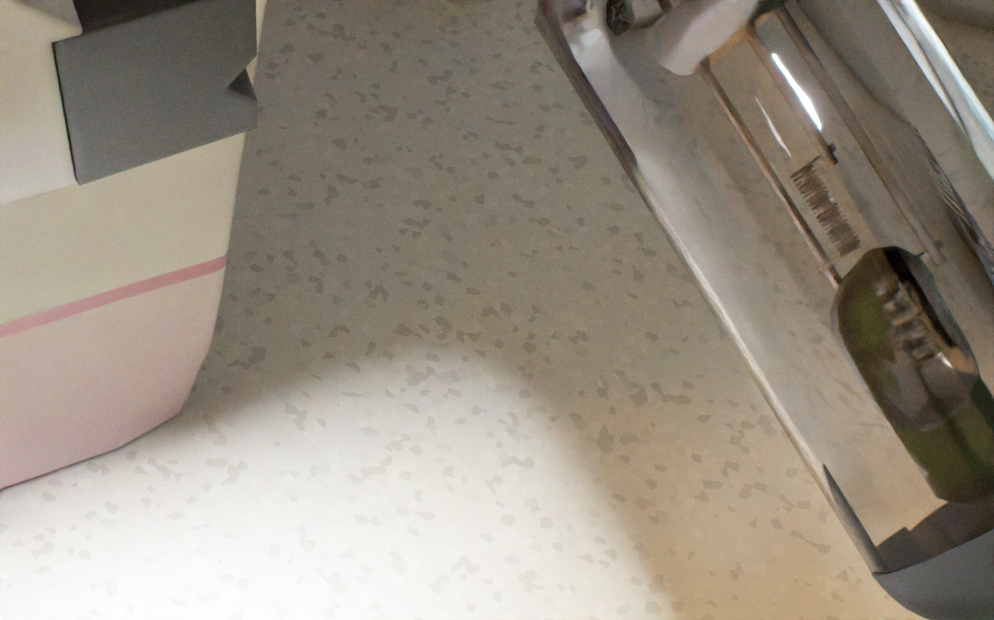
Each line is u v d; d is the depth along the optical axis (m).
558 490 0.220
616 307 0.241
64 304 0.195
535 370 0.232
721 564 0.215
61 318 0.196
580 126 0.263
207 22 0.097
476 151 0.257
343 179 0.250
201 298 0.205
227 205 0.198
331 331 0.232
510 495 0.218
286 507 0.213
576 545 0.215
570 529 0.216
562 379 0.231
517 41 0.274
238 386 0.224
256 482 0.215
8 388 0.199
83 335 0.200
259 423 0.221
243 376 0.225
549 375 0.232
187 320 0.206
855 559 0.218
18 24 0.091
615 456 0.224
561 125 0.263
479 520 0.215
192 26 0.097
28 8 0.090
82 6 0.094
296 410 0.223
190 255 0.200
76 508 0.210
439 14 0.276
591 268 0.245
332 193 0.248
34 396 0.202
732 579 0.214
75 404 0.206
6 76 0.094
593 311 0.240
